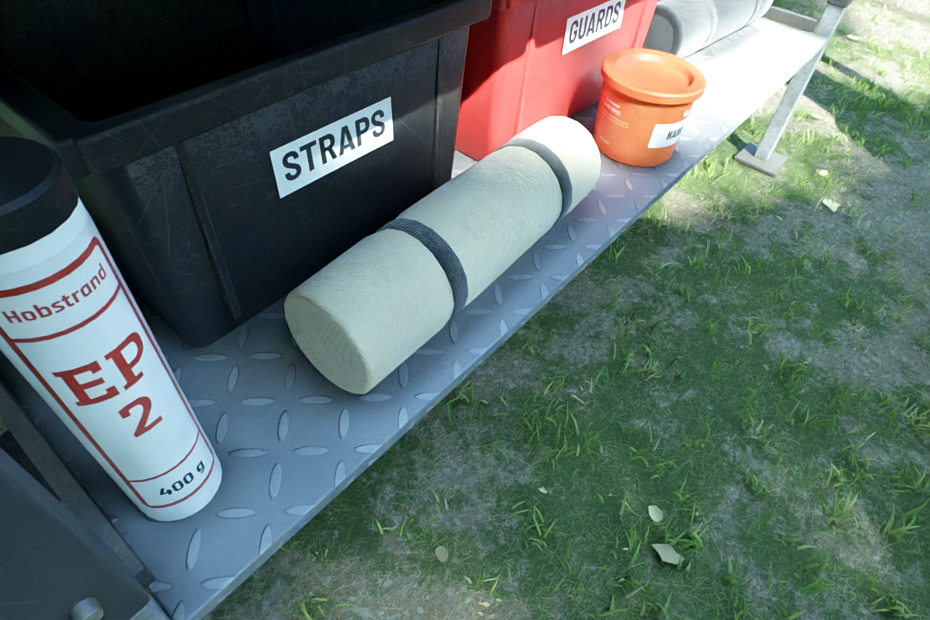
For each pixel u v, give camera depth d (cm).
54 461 35.4
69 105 52.4
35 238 19.9
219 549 34.5
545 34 57.6
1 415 37.2
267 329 46.3
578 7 59.6
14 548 19.6
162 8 54.5
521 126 63.1
